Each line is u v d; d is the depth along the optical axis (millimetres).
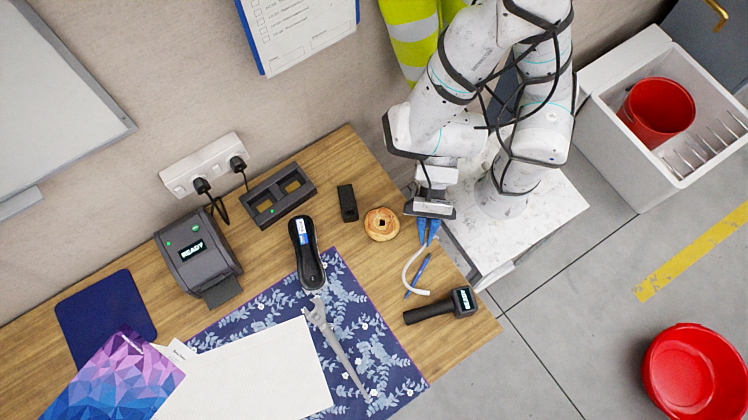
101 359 1203
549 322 2101
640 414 1986
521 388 2013
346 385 1195
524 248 1379
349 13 973
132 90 875
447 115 947
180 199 1255
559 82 971
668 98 2234
